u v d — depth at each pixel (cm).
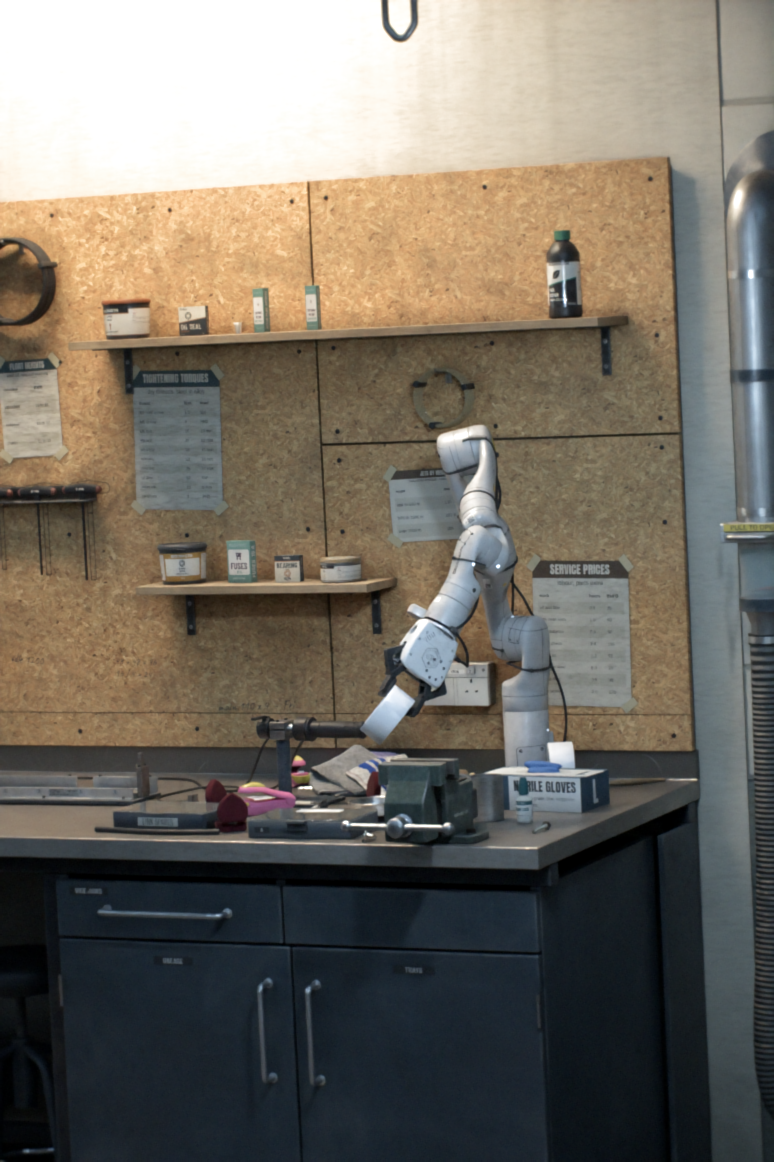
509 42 705.4
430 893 636.0
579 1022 645.6
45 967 690.5
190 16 735.1
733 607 695.9
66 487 749.1
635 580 700.3
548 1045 631.5
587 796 664.5
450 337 712.6
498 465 710.6
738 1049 703.7
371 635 726.0
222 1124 658.4
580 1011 646.2
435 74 712.8
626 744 704.2
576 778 662.4
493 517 664.2
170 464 742.2
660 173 690.5
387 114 718.0
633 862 672.7
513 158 707.2
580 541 704.5
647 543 698.5
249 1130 656.1
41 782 723.5
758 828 649.5
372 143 720.0
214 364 735.7
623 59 695.5
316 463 727.9
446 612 652.8
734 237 640.5
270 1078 650.9
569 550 705.7
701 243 692.0
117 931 664.4
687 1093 692.9
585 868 649.5
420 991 638.5
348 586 710.6
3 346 757.1
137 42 740.9
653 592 698.9
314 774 708.5
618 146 697.5
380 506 722.6
